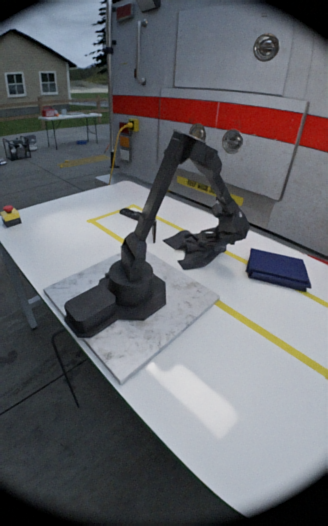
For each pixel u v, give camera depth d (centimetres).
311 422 43.4
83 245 93.2
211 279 79.4
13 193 338.9
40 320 157.8
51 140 682.7
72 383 124.5
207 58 140.5
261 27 110.1
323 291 76.0
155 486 88.5
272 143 134.5
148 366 53.9
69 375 128.1
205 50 139.0
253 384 50.7
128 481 89.7
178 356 56.2
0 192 342.0
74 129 868.9
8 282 186.2
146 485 88.7
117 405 116.5
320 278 81.6
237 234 71.4
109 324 60.3
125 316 62.0
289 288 76.9
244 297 73.0
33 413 110.0
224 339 60.4
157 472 93.1
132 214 112.1
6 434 100.4
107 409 114.6
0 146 624.9
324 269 86.0
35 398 116.3
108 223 108.6
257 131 138.0
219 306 69.7
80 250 90.4
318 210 130.8
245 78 129.8
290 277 75.0
